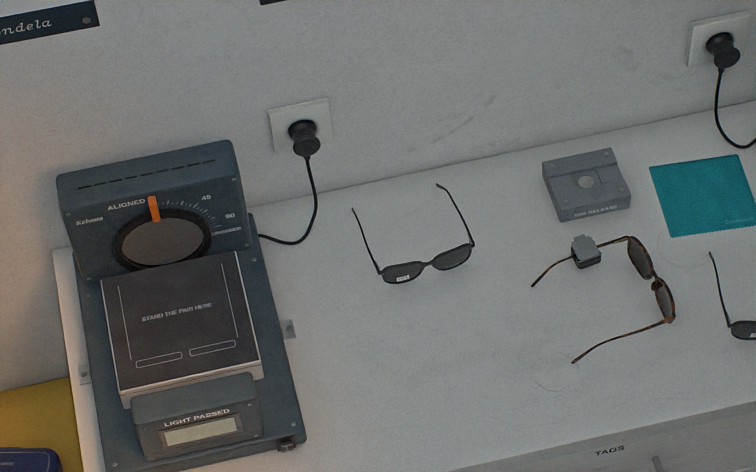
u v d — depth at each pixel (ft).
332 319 7.438
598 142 7.970
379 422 7.109
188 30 6.891
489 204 7.780
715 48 7.590
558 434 7.030
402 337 7.361
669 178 7.815
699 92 7.953
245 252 7.545
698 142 7.938
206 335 7.115
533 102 7.735
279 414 7.028
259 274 7.468
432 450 7.015
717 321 7.328
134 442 6.983
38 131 7.148
